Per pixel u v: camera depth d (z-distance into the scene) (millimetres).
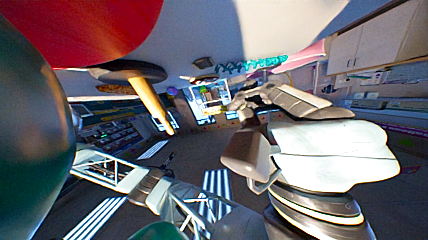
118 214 1456
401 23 957
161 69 127
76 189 2021
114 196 1802
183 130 4301
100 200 1778
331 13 90
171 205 192
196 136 3943
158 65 123
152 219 1296
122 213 1458
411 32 942
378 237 815
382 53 1112
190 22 67
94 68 91
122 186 281
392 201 1005
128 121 3431
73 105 377
